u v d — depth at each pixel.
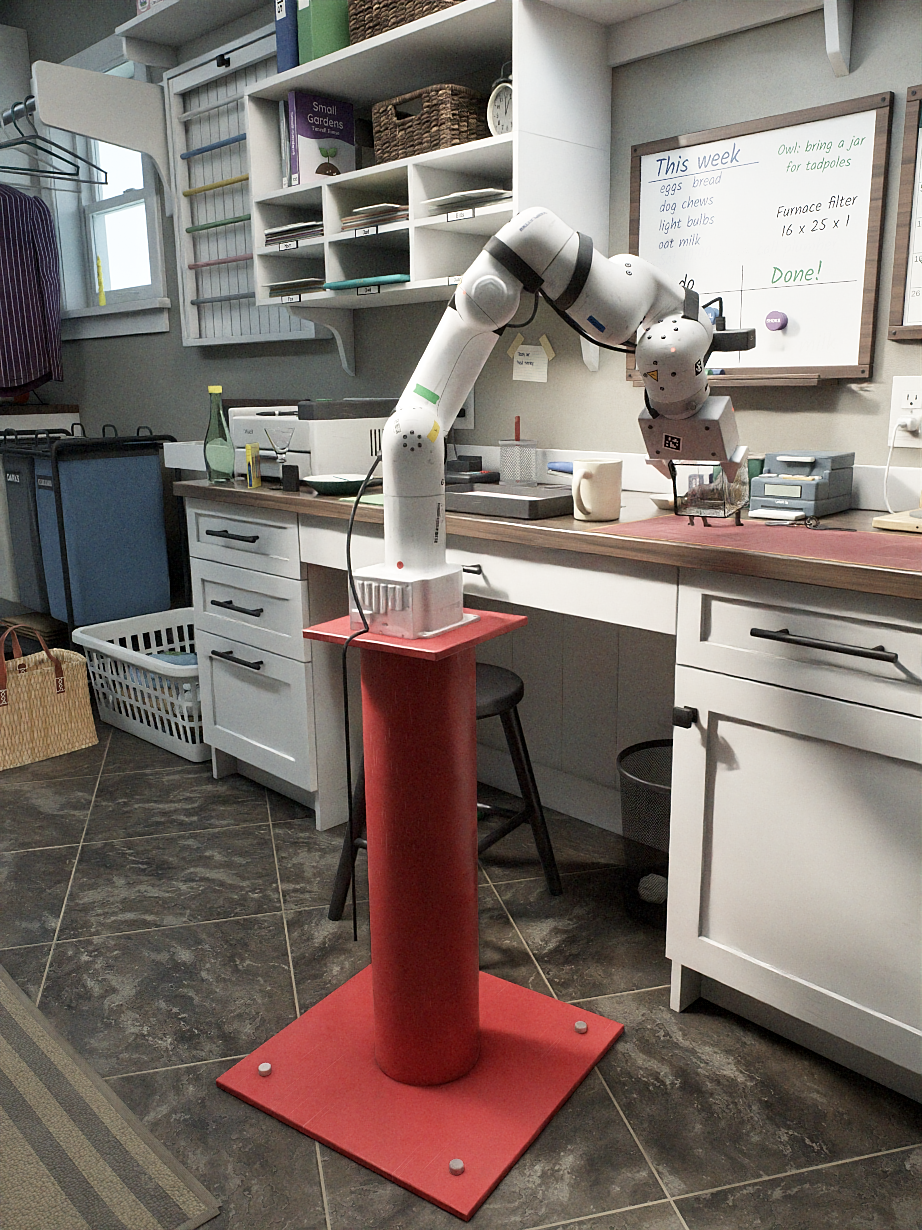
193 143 2.992
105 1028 1.579
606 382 2.080
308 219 2.512
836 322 1.706
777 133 1.724
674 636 2.047
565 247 1.212
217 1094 1.429
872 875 1.309
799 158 1.704
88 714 2.802
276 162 2.425
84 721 2.794
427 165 2.015
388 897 1.372
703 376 1.280
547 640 2.301
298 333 2.702
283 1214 1.222
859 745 1.283
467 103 1.990
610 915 1.892
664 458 1.384
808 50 1.674
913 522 1.454
